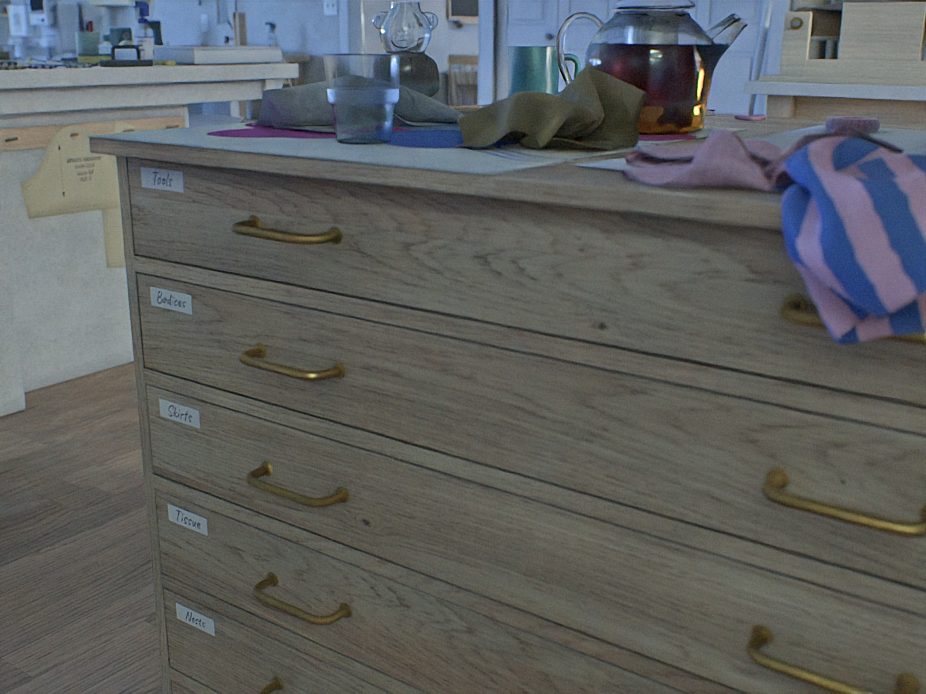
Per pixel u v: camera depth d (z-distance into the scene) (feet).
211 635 4.117
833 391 2.418
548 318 2.839
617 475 2.822
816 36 9.050
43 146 9.600
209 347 3.718
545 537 3.017
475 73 28.332
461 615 3.286
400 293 3.131
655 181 2.582
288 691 3.904
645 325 2.668
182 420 3.907
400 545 3.375
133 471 8.149
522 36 16.680
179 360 3.837
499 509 3.095
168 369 3.889
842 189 2.162
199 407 3.831
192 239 3.639
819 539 2.521
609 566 2.906
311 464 3.540
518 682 3.208
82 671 5.577
